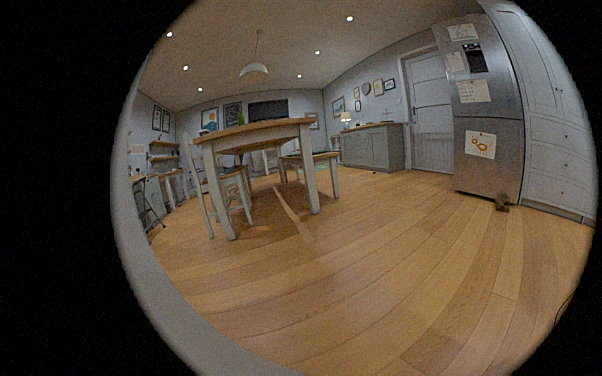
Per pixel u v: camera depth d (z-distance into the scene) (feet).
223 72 5.189
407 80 6.834
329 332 1.095
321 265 2.170
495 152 2.897
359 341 0.980
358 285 1.754
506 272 1.188
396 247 2.429
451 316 1.016
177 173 5.611
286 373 0.381
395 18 3.805
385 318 1.227
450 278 1.549
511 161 2.527
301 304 1.453
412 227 2.942
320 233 3.081
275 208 4.578
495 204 3.105
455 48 2.582
